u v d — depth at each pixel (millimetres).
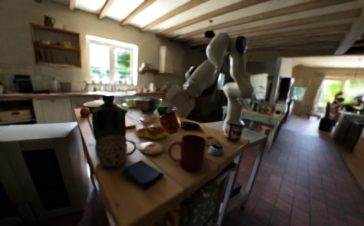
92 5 2160
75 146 1025
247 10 2068
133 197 291
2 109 1826
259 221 1070
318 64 5980
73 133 1002
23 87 1818
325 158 2243
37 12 1887
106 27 2687
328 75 6228
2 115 1597
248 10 2063
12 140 712
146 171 372
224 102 7403
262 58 5171
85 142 528
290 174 1755
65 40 2259
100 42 2814
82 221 958
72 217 976
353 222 1013
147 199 290
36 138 773
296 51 3602
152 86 3629
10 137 745
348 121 3011
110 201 272
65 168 900
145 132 626
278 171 1825
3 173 730
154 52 3688
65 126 1021
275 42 3146
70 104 2159
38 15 1906
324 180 1618
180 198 327
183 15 2475
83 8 2249
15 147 728
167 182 352
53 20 2058
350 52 2770
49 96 1894
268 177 1688
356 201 1248
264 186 1517
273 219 1085
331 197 1319
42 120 1920
